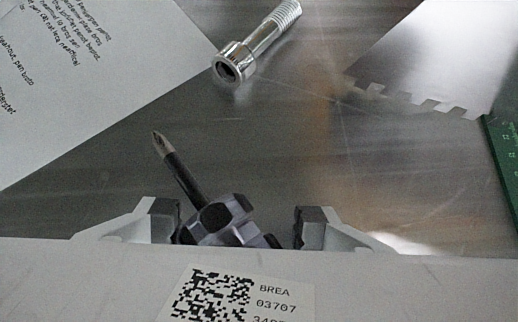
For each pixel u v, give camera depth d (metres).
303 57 0.179
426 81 0.153
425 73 0.149
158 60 0.169
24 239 0.077
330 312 0.062
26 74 0.160
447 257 0.086
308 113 0.166
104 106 0.157
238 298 0.063
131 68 0.166
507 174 0.161
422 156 0.163
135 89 0.162
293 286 0.068
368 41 0.187
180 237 0.121
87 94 0.159
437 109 0.169
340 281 0.071
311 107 0.168
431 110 0.173
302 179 0.153
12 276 0.064
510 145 0.167
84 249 0.074
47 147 0.147
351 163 0.158
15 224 0.135
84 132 0.152
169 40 0.174
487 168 0.164
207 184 0.148
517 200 0.156
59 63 0.163
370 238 0.107
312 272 0.073
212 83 0.168
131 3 0.181
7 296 0.059
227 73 0.165
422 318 0.063
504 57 0.130
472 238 0.150
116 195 0.143
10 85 0.157
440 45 0.133
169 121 0.158
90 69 0.164
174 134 0.156
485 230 0.152
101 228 0.098
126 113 0.157
